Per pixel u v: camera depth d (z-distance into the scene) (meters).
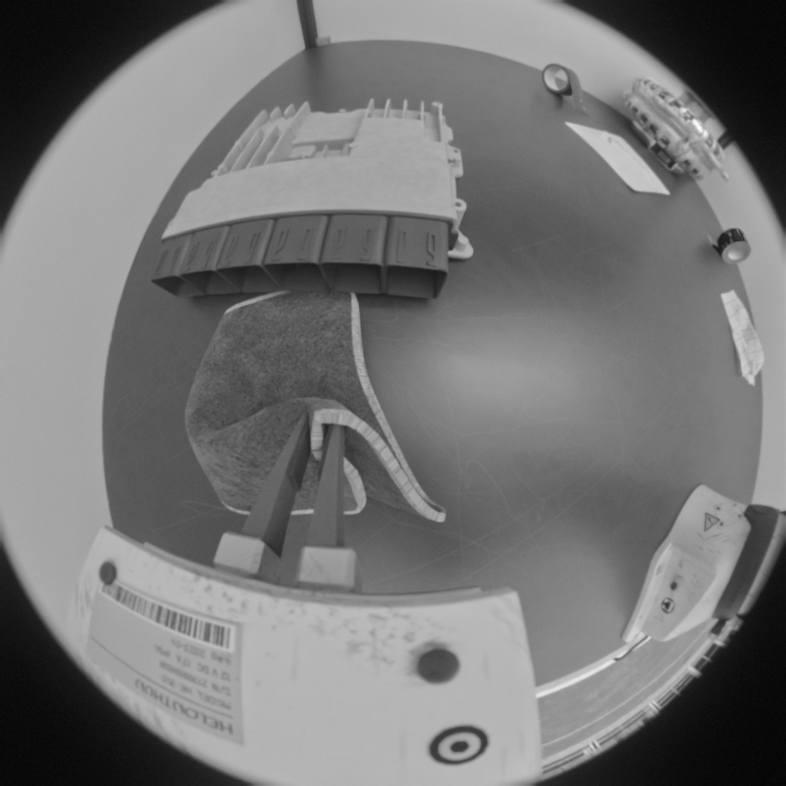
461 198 0.162
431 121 0.148
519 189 0.166
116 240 0.123
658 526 0.142
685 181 0.213
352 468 0.111
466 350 0.152
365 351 0.151
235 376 0.137
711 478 0.147
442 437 0.147
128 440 0.141
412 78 0.187
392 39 0.219
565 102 0.201
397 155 0.127
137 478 0.138
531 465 0.146
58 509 0.068
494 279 0.156
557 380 0.151
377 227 0.114
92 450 0.125
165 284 0.127
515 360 0.152
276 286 0.145
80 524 0.089
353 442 0.113
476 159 0.168
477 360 0.151
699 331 0.162
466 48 0.223
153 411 0.144
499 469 0.146
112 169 0.075
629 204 0.174
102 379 0.141
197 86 0.097
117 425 0.141
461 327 0.153
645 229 0.171
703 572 0.071
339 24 0.157
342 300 0.145
